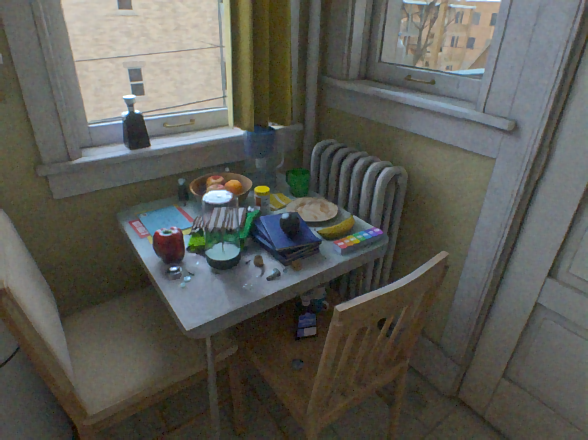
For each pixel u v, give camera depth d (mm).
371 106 1488
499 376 1357
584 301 1058
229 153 1564
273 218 1196
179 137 1462
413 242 1521
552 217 1072
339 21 1500
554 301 1128
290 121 1550
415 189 1443
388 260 1568
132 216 1311
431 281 929
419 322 1071
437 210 1386
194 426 1416
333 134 1742
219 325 914
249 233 1182
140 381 1034
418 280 866
